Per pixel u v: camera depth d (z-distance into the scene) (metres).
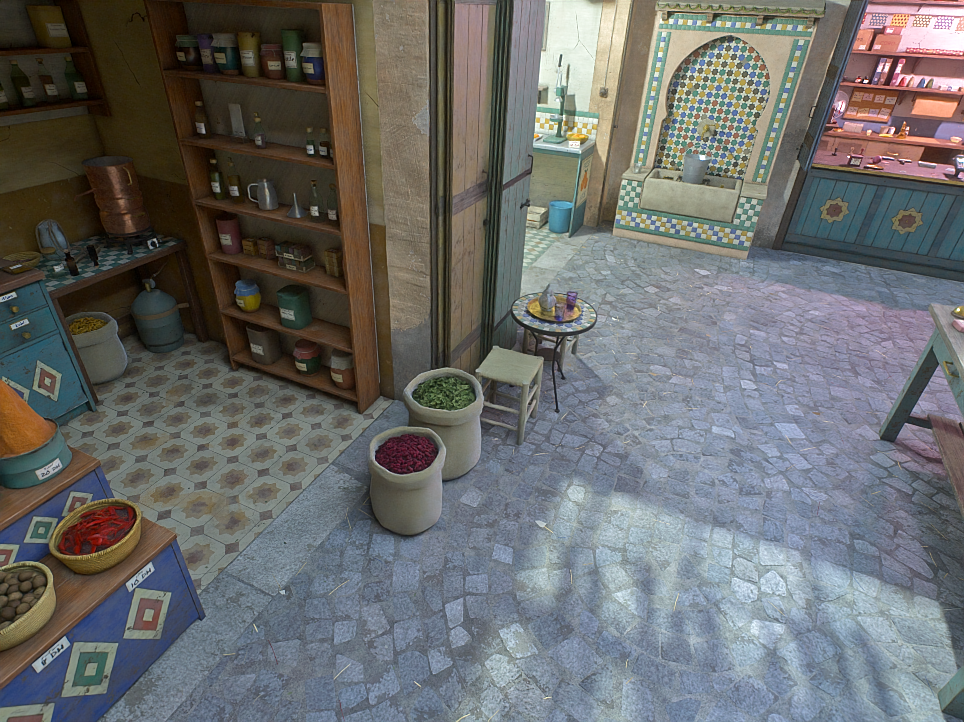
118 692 1.804
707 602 2.224
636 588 2.264
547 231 5.777
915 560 2.432
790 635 2.120
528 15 2.608
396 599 2.181
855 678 1.988
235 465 2.764
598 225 6.008
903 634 2.138
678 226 5.413
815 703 1.911
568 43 5.216
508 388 3.403
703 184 5.526
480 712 1.846
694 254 5.387
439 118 2.359
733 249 5.307
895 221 5.029
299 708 1.837
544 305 3.046
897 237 5.084
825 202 5.192
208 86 2.726
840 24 4.575
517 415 3.186
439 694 1.892
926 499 2.745
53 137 3.039
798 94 4.910
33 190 3.017
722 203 5.142
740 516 2.608
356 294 2.783
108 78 2.999
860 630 2.145
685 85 5.230
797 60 4.707
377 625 2.089
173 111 2.654
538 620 2.131
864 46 6.046
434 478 2.284
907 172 4.870
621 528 2.523
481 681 1.933
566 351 3.556
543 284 4.685
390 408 3.195
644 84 5.377
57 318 2.763
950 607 2.244
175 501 2.556
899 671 2.018
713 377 3.590
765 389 3.496
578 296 4.517
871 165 5.008
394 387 3.220
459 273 2.838
